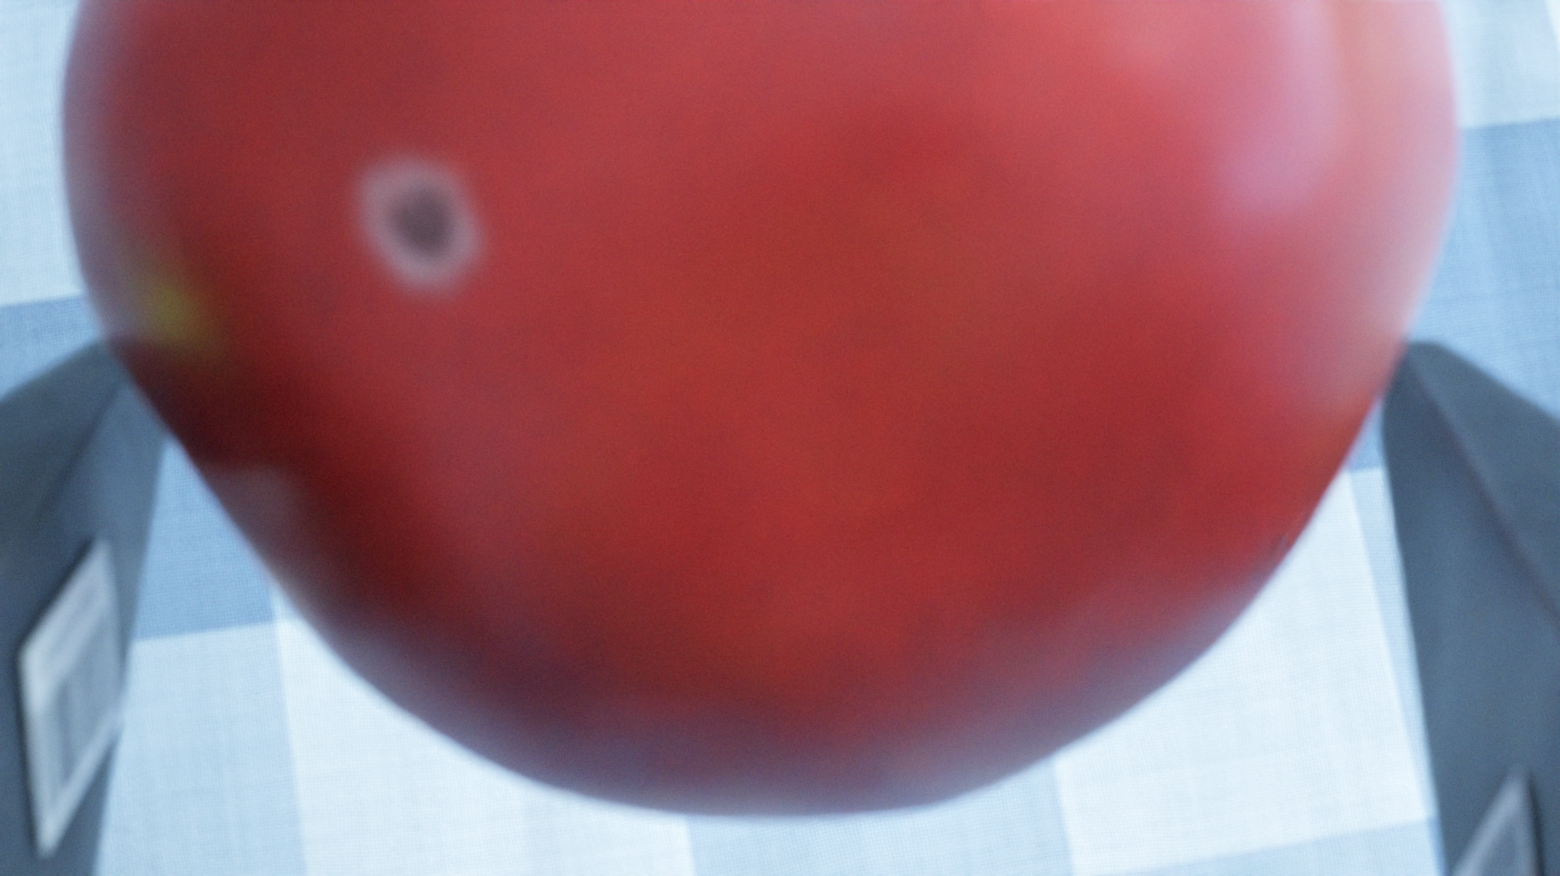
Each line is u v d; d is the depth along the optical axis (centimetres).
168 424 11.1
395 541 10.2
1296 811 30.4
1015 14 9.4
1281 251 10.1
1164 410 10.2
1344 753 30.7
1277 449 10.8
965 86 9.4
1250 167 9.9
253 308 10.1
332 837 29.3
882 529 10.1
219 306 10.2
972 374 9.8
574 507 9.9
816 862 29.7
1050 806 30.2
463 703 10.8
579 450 9.9
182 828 29.1
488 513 10.0
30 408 12.6
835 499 10.0
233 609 29.9
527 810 29.6
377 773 29.5
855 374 9.8
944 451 10.0
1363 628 31.2
